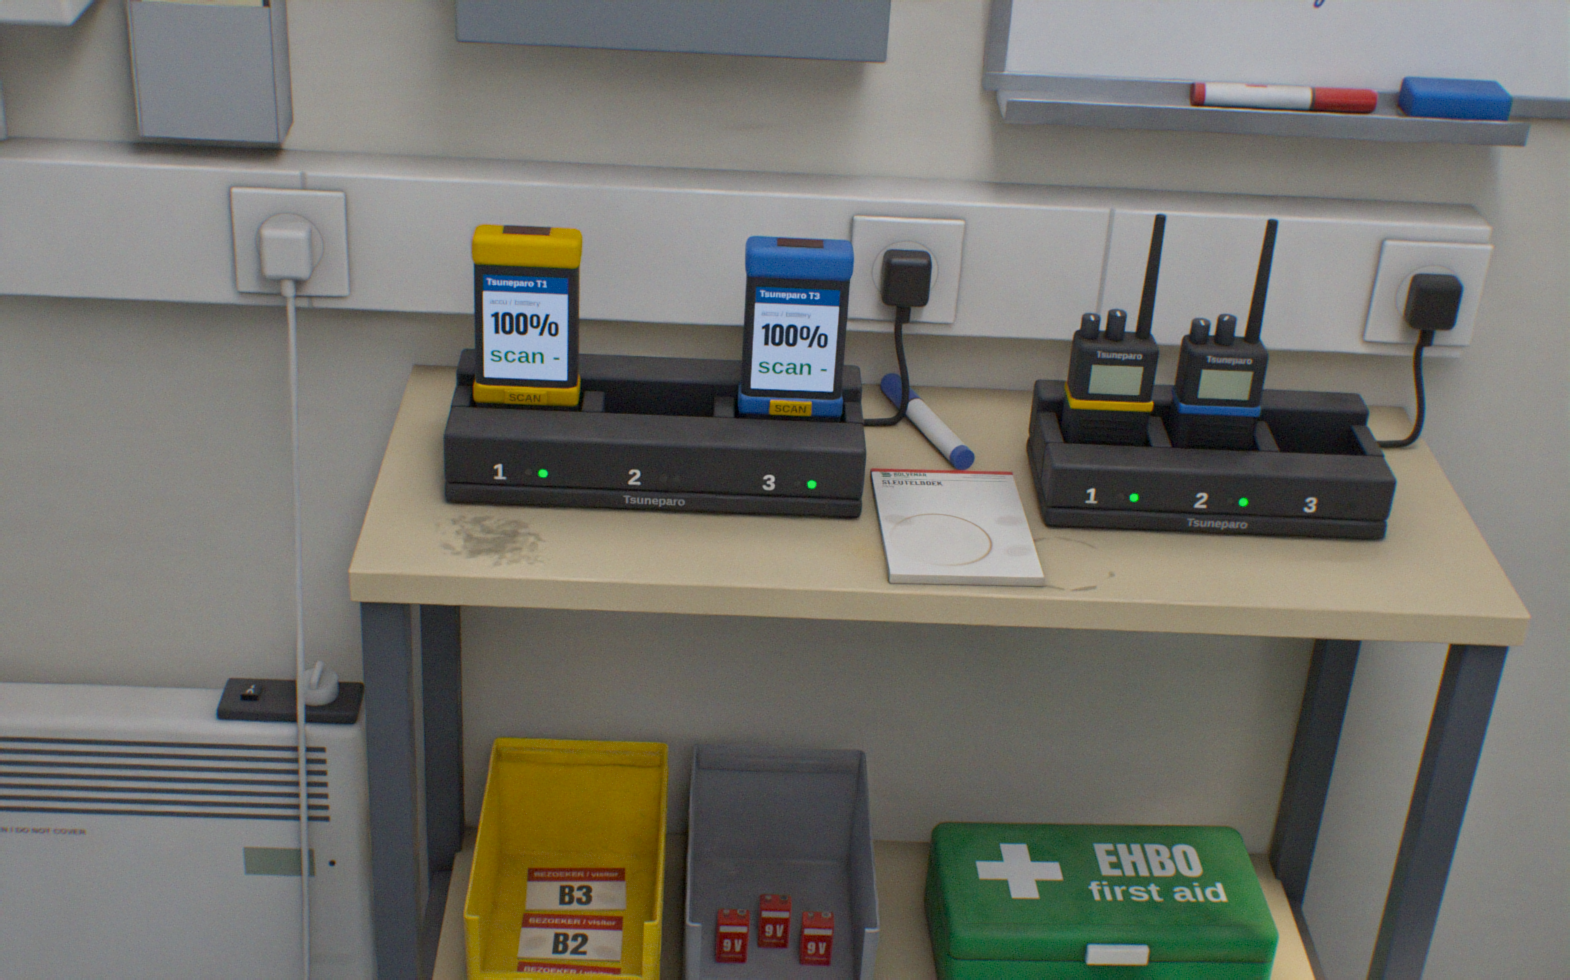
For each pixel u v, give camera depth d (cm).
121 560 177.4
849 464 147.7
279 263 155.8
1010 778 189.8
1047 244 159.2
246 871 182.9
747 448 147.1
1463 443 173.7
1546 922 198.7
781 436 148.4
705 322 162.0
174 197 156.5
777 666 183.5
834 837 187.4
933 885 179.2
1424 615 143.8
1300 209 160.0
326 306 160.9
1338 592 145.3
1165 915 172.4
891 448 160.2
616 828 186.6
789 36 146.7
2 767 177.2
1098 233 158.8
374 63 156.8
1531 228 164.5
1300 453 157.3
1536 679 185.2
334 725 176.5
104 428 171.3
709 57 156.9
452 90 157.9
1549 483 175.6
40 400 170.0
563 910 181.2
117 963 187.8
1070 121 152.1
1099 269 160.3
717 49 147.1
